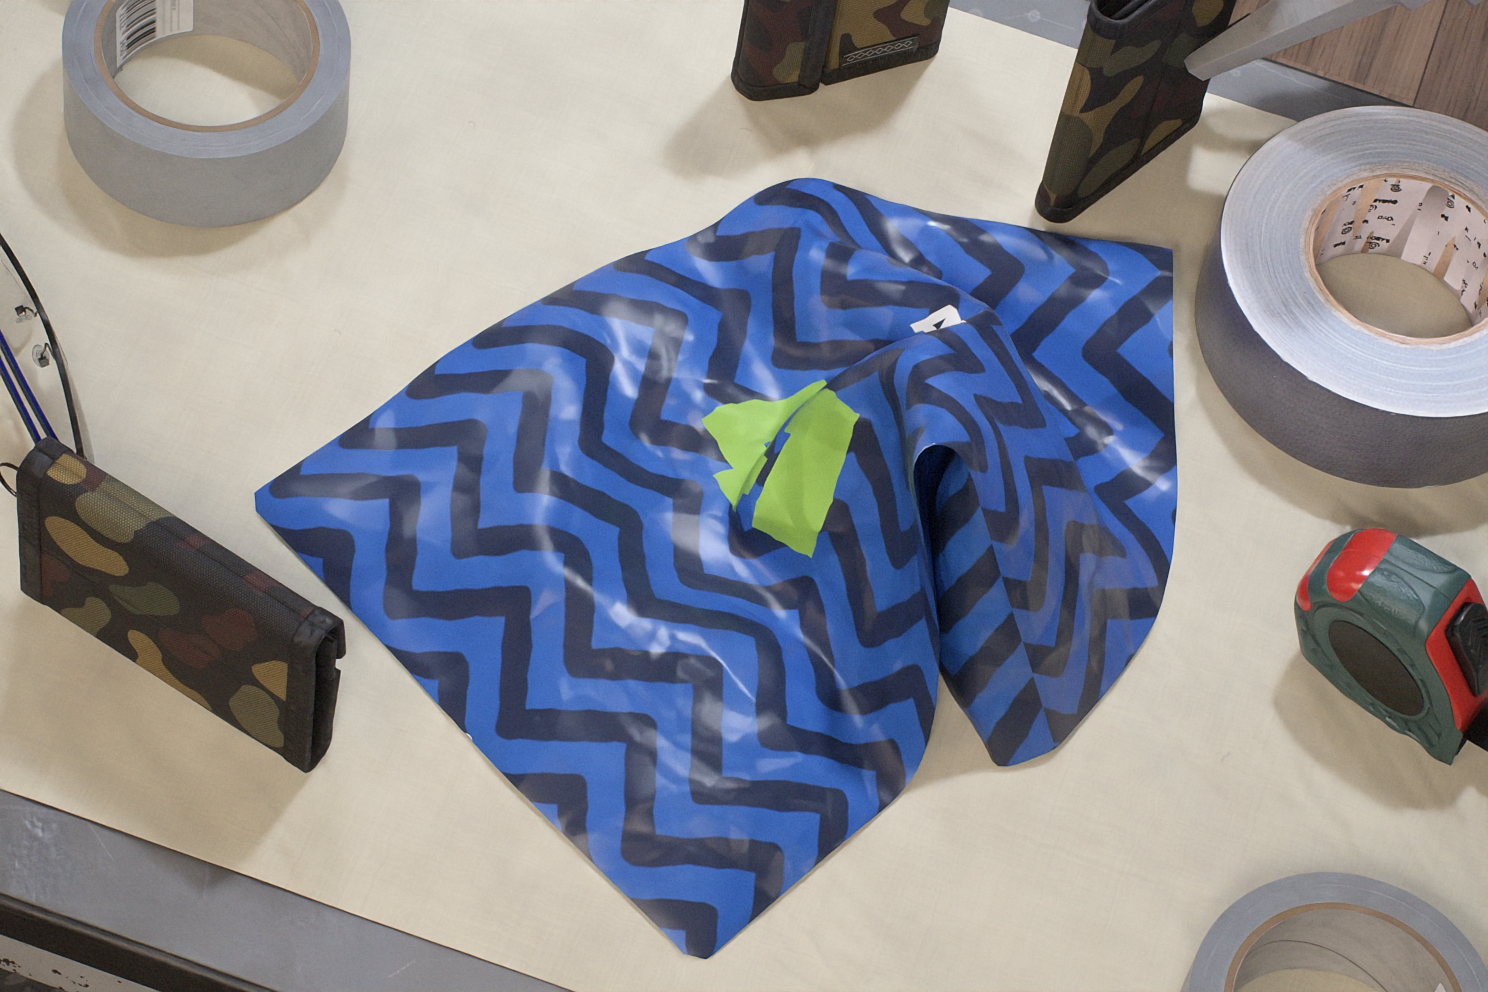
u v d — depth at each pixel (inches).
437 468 64.21
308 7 66.99
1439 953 60.34
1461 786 63.94
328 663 59.92
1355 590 62.43
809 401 63.98
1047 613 62.46
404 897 61.06
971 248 67.47
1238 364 66.31
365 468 64.34
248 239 66.74
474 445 64.33
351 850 61.36
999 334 63.99
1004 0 70.99
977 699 62.76
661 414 65.58
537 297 66.76
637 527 64.22
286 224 66.97
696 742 62.19
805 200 67.08
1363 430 65.42
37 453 60.14
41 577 62.00
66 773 61.49
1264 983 61.82
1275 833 63.14
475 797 62.03
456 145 68.13
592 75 69.17
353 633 63.23
